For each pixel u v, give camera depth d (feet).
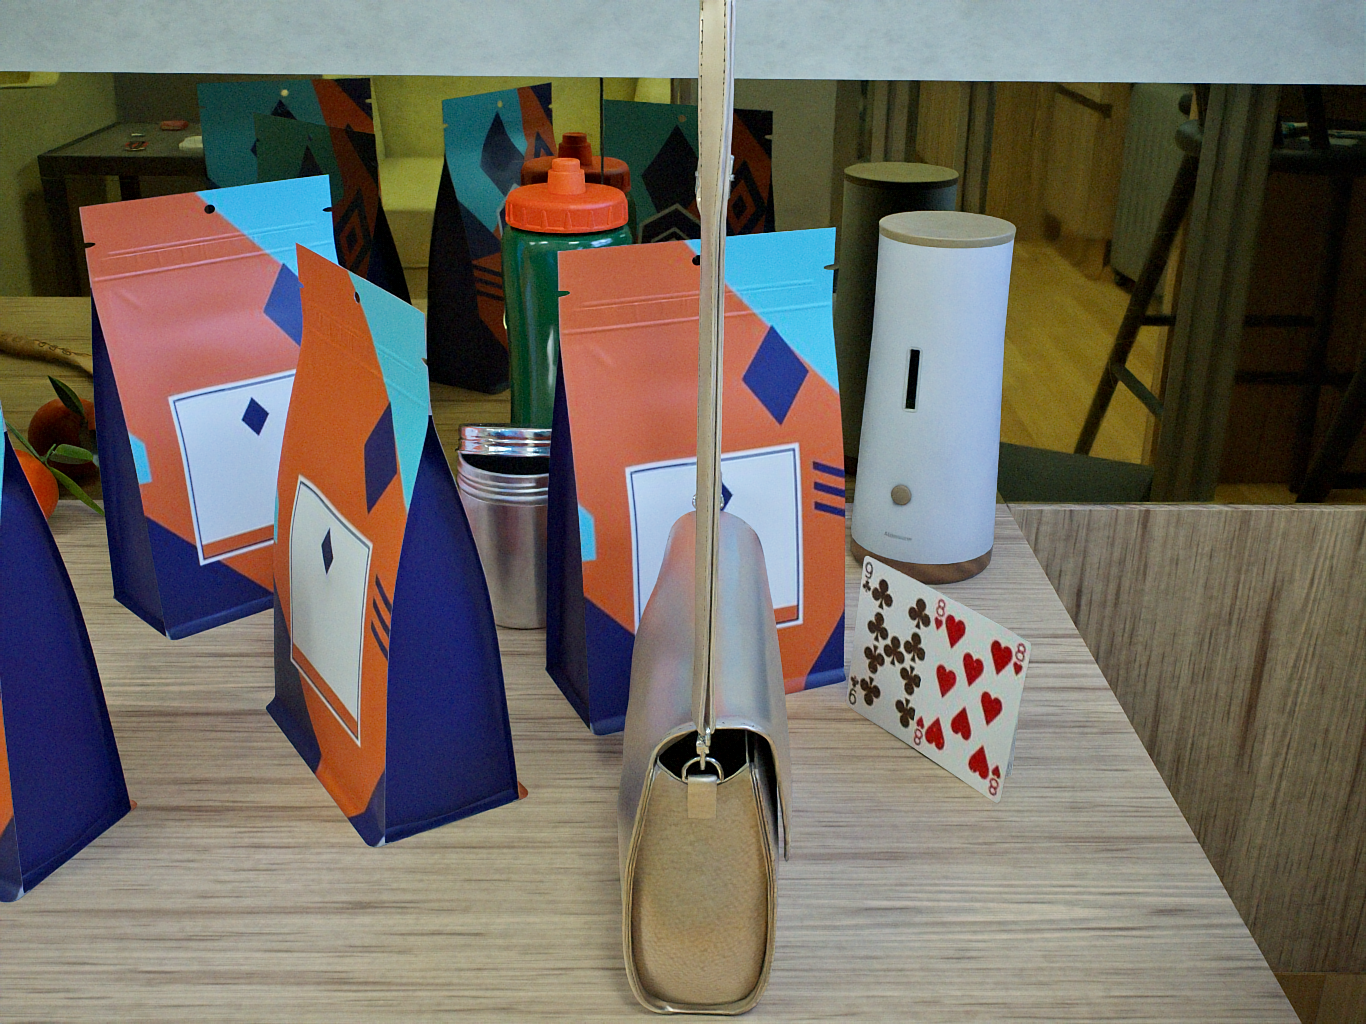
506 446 2.800
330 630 2.332
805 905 2.127
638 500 2.477
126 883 2.156
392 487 2.119
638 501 2.478
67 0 2.894
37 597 2.094
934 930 2.079
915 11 2.929
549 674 2.739
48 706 2.146
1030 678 2.752
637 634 2.266
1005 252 2.902
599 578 2.480
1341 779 3.832
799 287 2.543
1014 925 2.091
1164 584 3.602
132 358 2.722
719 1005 1.918
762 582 2.214
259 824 2.295
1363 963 4.070
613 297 2.406
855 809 2.351
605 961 2.011
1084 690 2.712
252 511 2.927
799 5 2.921
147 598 2.928
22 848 2.140
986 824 2.318
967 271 2.869
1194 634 3.657
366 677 2.212
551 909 2.112
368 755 2.246
